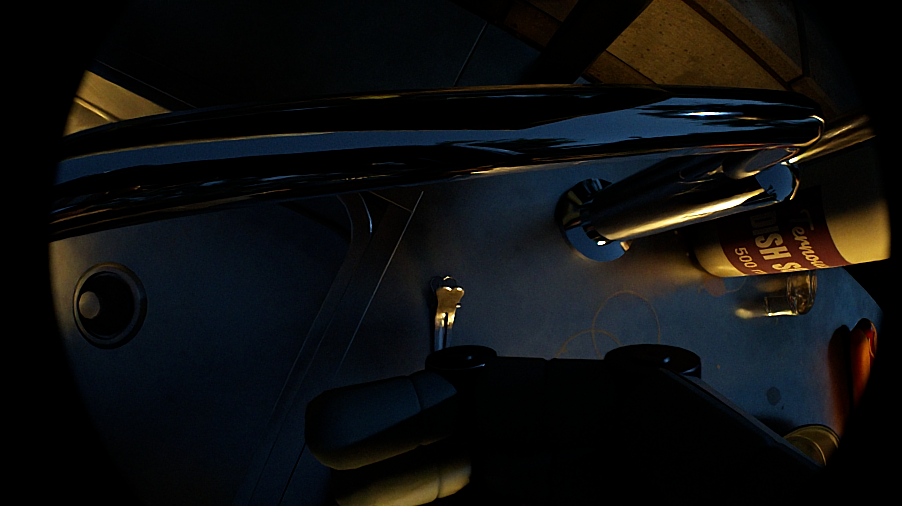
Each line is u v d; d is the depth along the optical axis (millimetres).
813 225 185
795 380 294
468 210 235
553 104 53
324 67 224
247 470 179
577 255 251
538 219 247
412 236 223
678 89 62
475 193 238
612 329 249
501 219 240
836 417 309
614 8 185
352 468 55
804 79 905
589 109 55
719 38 935
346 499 59
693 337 267
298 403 190
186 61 201
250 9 216
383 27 239
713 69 1035
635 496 54
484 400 60
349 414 54
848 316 332
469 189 237
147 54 195
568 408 55
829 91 920
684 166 160
